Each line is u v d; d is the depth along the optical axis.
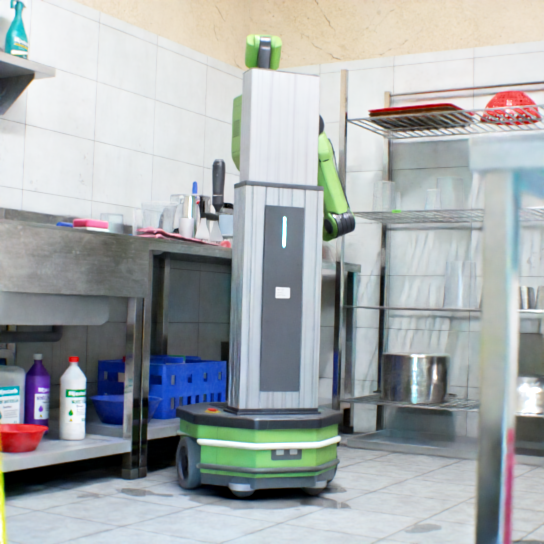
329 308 4.808
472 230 4.453
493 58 4.437
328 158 3.315
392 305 4.638
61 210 3.915
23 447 2.874
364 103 4.762
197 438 3.091
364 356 4.700
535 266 4.296
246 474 2.935
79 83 3.998
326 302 4.818
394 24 4.702
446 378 4.184
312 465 2.993
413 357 4.132
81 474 3.295
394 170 4.665
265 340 3.019
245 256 3.003
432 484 3.301
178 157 4.590
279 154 3.069
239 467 2.934
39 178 3.806
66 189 3.939
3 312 2.820
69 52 3.944
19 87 3.573
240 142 3.186
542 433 4.244
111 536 2.419
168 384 3.620
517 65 4.377
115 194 4.201
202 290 4.766
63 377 3.189
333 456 3.142
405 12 4.675
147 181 4.391
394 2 4.707
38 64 3.513
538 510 2.882
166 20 4.507
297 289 3.062
